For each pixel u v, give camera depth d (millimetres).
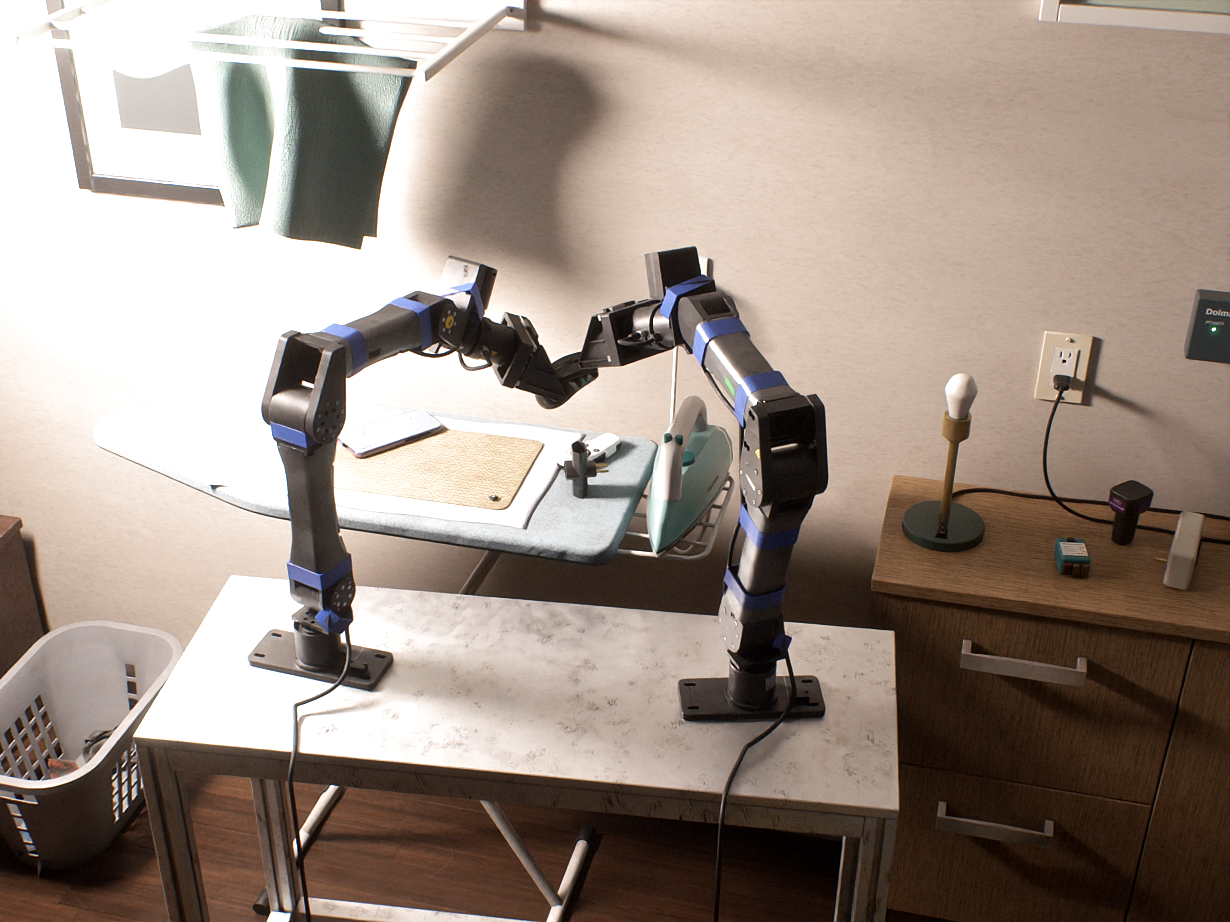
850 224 2357
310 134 2250
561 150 2412
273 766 1990
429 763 1952
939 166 2278
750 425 1792
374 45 2401
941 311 2391
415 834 2956
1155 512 2446
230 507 2939
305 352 1951
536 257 2515
